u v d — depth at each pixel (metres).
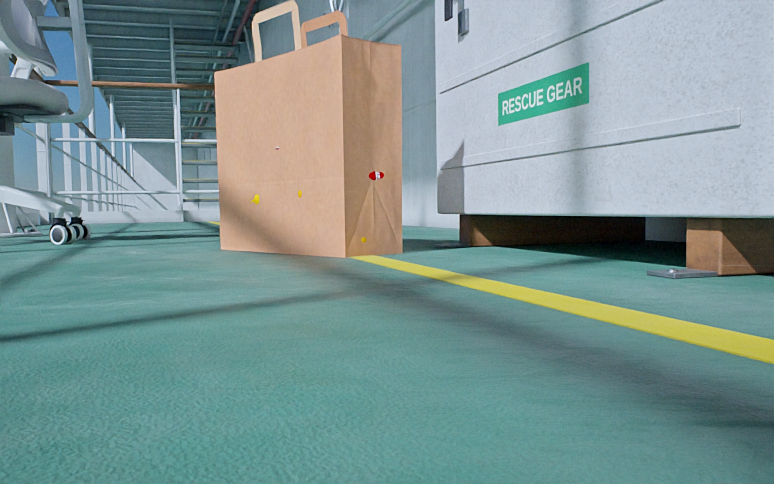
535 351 0.434
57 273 1.044
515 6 1.264
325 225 1.318
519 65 1.257
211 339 0.492
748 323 0.522
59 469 0.248
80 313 0.628
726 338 0.459
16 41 1.919
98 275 1.000
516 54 1.258
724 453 0.253
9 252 1.623
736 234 0.849
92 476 0.241
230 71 1.546
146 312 0.628
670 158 0.892
